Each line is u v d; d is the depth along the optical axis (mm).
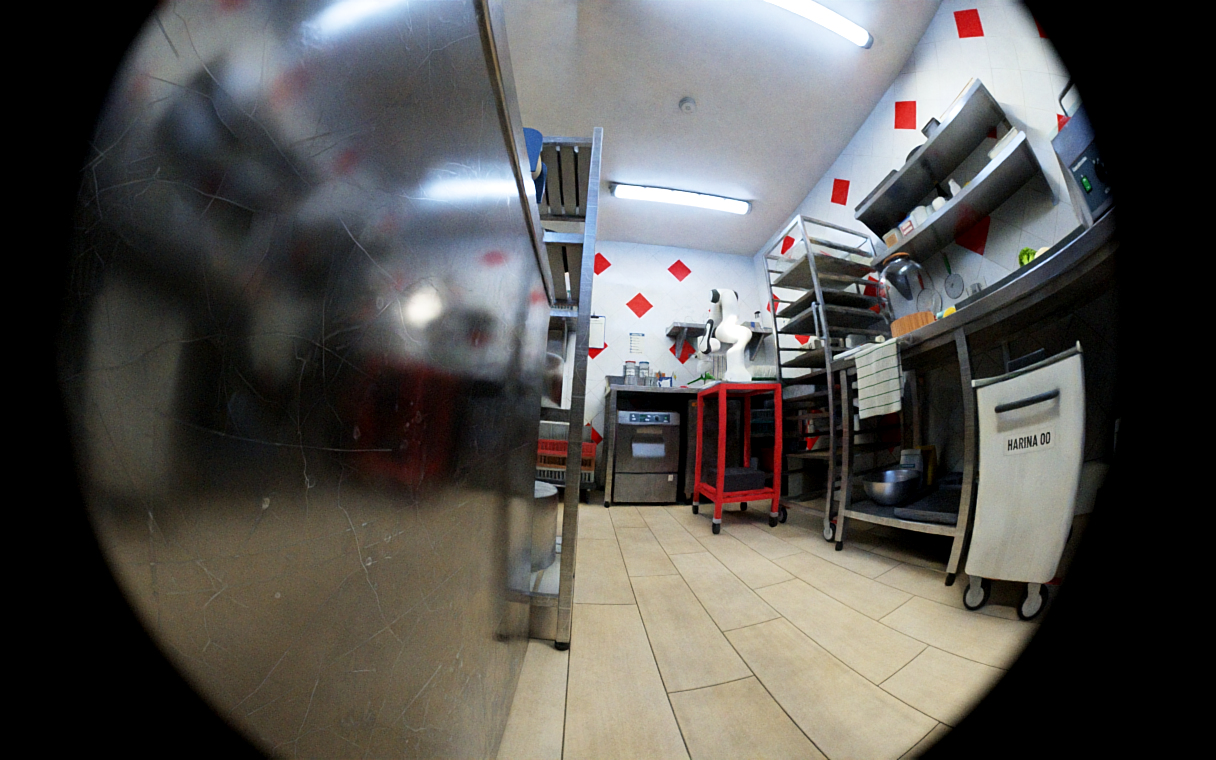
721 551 1103
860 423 1509
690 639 509
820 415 1230
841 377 1074
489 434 290
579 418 659
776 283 1761
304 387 74
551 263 941
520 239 372
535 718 244
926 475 777
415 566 130
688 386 2843
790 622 479
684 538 1320
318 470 76
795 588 652
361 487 99
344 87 67
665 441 2151
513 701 283
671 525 1549
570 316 2587
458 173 180
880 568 557
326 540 71
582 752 164
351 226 93
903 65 764
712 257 3269
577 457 634
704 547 1175
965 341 462
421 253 151
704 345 2186
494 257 279
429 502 160
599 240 3299
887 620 294
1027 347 367
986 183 435
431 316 169
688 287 3150
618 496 2015
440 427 183
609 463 2045
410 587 119
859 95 1144
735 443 2110
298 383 72
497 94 217
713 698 276
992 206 495
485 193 234
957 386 790
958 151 599
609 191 2547
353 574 79
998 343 520
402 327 139
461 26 126
